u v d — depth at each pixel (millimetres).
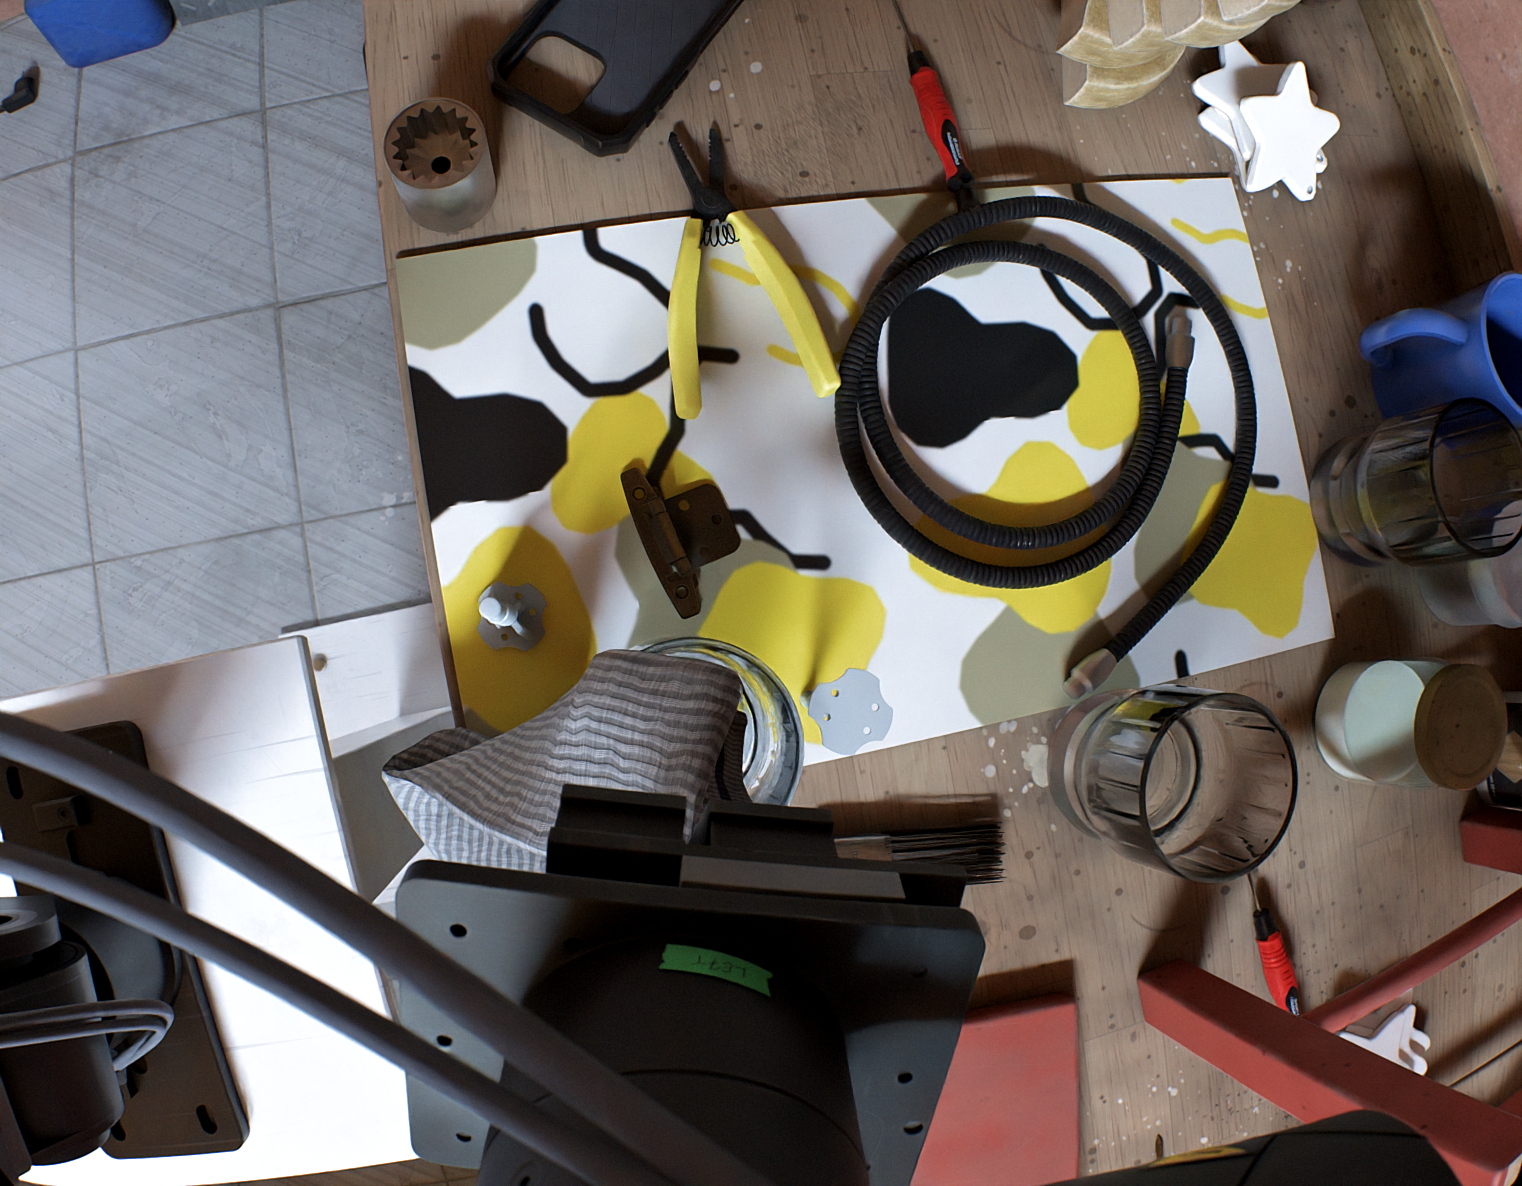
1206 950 465
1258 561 479
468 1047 168
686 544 430
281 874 87
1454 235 510
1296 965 473
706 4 451
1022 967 449
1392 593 497
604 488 430
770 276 433
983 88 477
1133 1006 456
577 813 190
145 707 369
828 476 446
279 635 1235
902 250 446
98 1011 236
